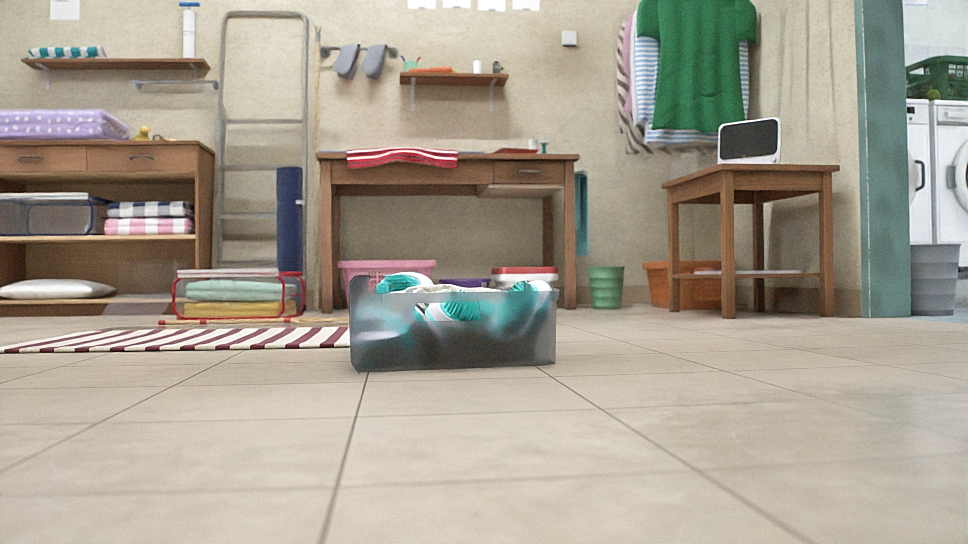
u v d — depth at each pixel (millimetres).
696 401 969
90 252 3760
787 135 3134
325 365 1416
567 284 3474
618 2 4107
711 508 526
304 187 3717
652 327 2298
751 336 1925
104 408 956
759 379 1155
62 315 3370
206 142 3847
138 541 469
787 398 977
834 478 594
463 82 3937
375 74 3890
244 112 3871
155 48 3818
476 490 582
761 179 2656
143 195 3792
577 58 4078
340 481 611
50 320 3036
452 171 3424
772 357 1448
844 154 2728
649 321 2584
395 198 3960
